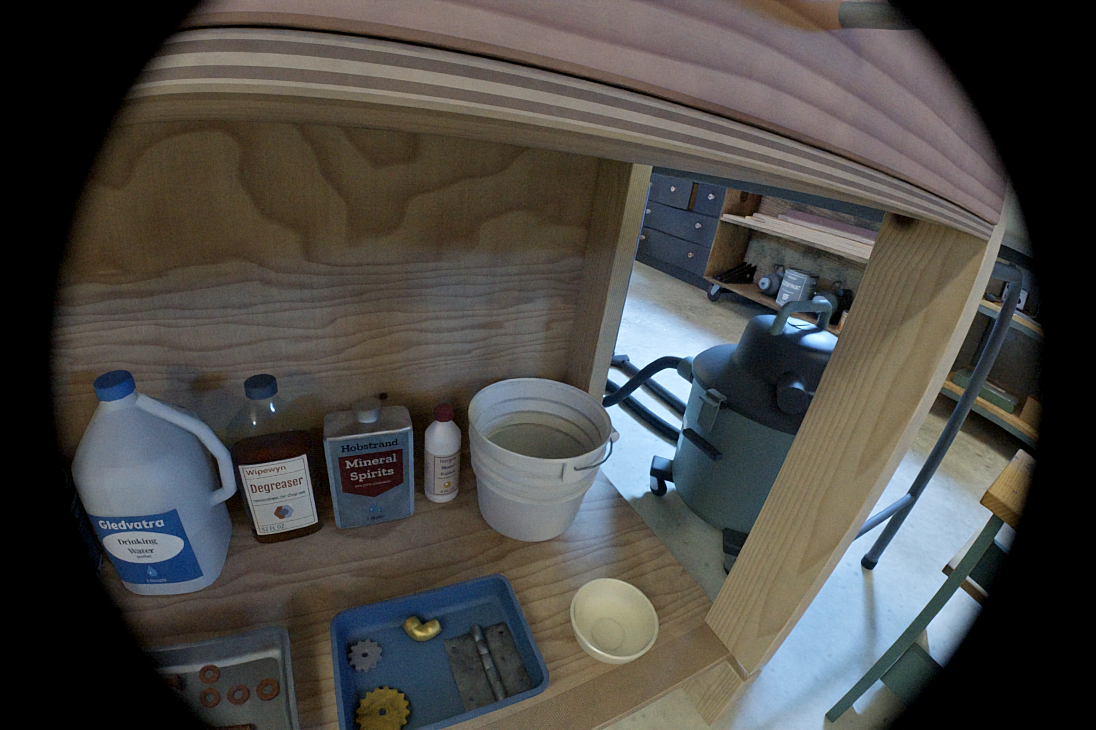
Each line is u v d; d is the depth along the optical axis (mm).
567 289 774
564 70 95
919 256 312
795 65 118
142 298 491
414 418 753
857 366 368
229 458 494
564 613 553
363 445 572
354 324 635
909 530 976
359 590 539
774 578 460
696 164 205
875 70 134
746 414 719
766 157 133
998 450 1398
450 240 644
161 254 482
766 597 471
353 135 526
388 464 601
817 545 412
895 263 330
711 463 809
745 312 2537
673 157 170
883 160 157
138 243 464
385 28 75
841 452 387
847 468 382
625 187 639
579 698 456
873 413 358
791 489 437
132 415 413
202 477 488
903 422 335
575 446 745
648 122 110
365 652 463
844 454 384
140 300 491
